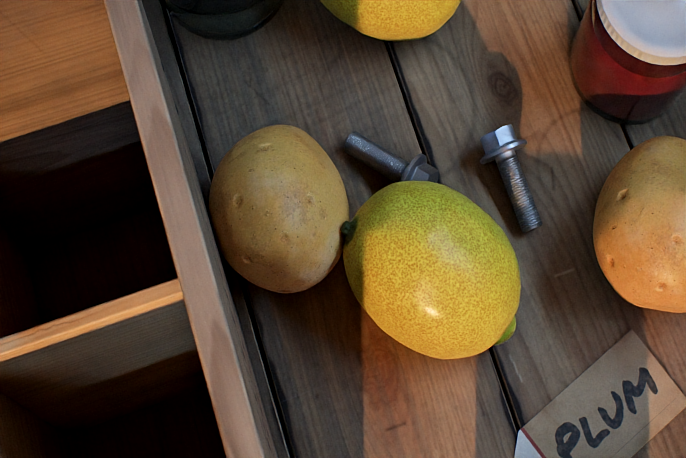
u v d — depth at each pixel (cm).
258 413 41.4
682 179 55.5
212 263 36.8
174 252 35.4
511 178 60.5
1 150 48.5
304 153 55.6
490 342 55.5
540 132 62.9
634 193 55.5
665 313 60.1
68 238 60.0
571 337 59.7
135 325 44.0
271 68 63.8
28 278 58.4
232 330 37.9
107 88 46.8
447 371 59.2
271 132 56.7
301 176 54.4
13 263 55.7
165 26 64.5
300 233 53.8
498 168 61.0
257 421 36.5
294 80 63.6
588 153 62.5
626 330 59.8
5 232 55.9
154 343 47.2
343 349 59.5
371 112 63.1
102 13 41.6
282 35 64.4
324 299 60.2
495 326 54.8
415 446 58.1
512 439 58.2
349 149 61.6
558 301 60.2
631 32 55.3
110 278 59.4
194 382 56.2
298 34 64.4
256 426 34.0
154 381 53.2
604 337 59.7
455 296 53.3
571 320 60.0
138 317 43.2
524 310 60.1
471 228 54.1
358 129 62.8
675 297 54.8
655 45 55.2
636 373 59.1
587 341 59.6
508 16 64.8
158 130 36.5
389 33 60.5
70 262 59.6
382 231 53.6
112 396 53.0
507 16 64.8
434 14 59.6
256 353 59.4
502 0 65.1
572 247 61.1
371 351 59.4
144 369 50.5
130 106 48.9
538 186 62.0
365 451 58.0
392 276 53.3
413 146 62.6
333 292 60.3
